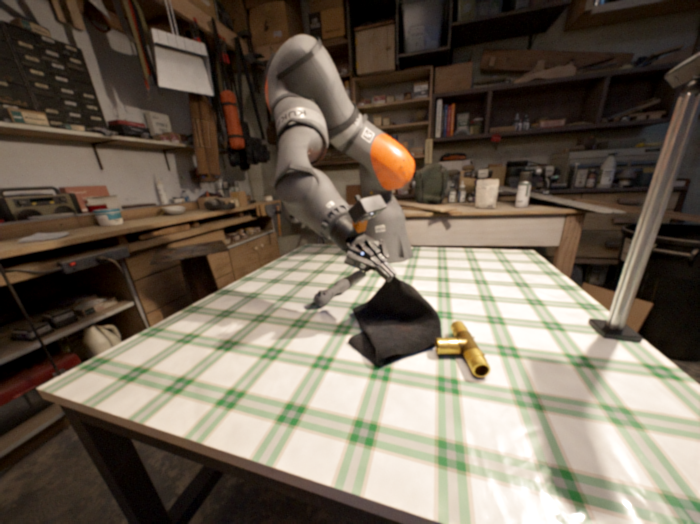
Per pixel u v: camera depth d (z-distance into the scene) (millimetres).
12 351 1022
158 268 1510
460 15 1880
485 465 297
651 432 323
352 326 588
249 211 2298
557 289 713
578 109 2168
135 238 1457
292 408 384
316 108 656
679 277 1282
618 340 494
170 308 1591
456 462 301
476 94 2169
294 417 370
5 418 1043
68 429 1186
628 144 2014
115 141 1677
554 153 2316
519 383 408
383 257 556
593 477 280
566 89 2145
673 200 1796
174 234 1536
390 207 988
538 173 1710
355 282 804
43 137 1445
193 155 2413
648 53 1961
